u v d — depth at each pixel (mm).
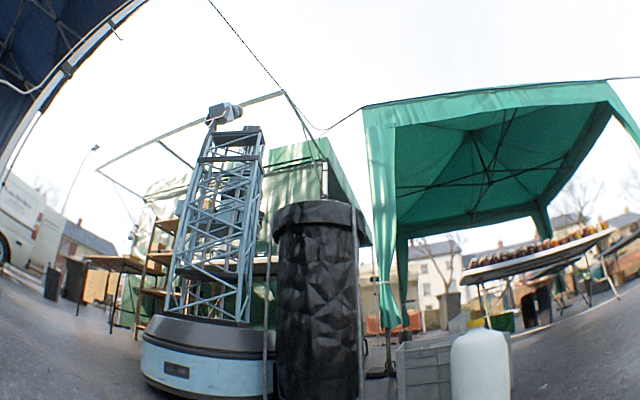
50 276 2127
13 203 2149
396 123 2247
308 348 663
